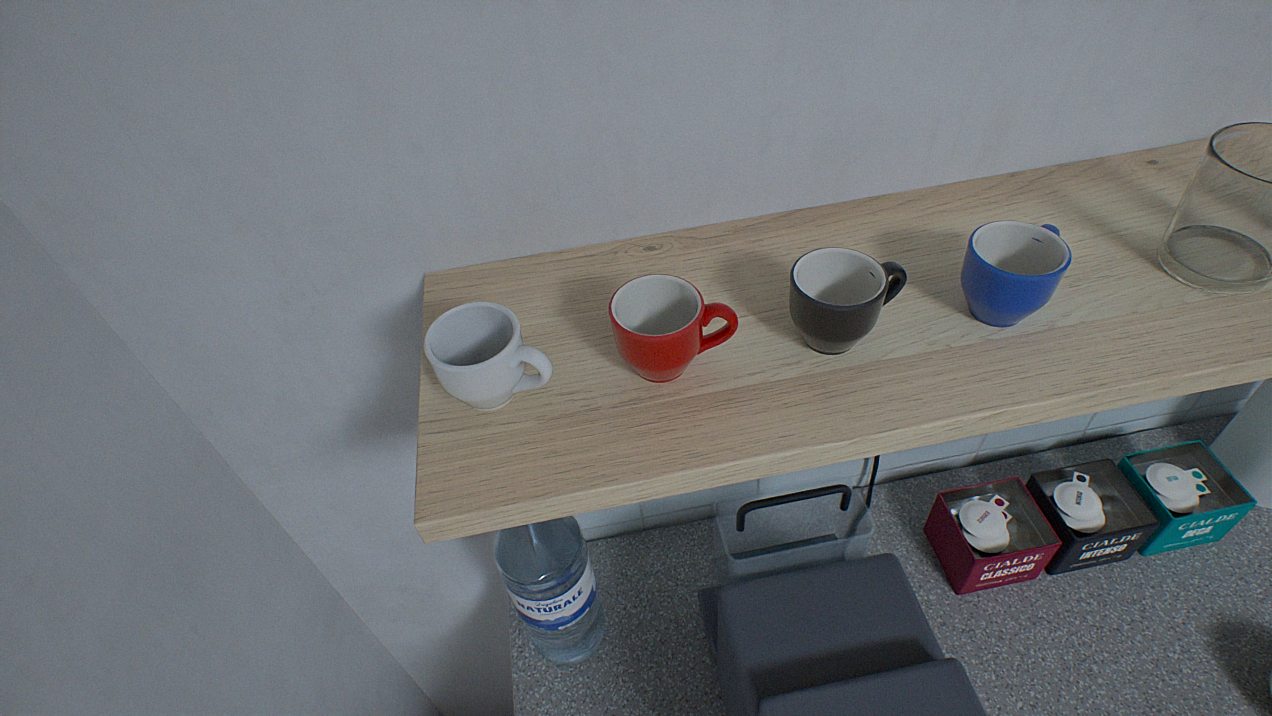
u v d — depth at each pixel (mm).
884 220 592
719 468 442
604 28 477
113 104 457
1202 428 969
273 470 734
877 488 944
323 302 595
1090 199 590
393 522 836
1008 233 495
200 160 492
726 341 512
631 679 802
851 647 598
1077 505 819
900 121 569
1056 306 510
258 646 708
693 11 479
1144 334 486
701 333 464
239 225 532
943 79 549
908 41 522
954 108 569
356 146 505
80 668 481
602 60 492
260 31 442
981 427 461
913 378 475
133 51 437
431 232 566
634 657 818
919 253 561
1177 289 513
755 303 536
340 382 663
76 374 527
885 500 931
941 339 497
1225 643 780
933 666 551
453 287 576
